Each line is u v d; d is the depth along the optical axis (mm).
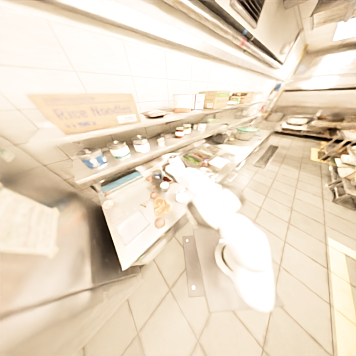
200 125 1148
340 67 2819
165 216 757
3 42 381
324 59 2922
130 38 588
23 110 483
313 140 3527
